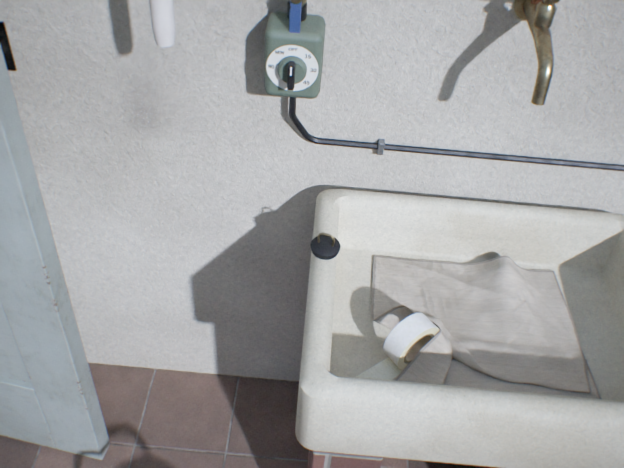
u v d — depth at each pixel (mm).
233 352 1628
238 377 1692
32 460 1510
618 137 1152
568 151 1178
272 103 1150
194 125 1191
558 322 1165
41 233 1056
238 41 1076
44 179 1297
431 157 1205
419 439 977
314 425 971
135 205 1327
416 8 1021
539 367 1095
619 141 1157
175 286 1481
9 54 1114
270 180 1263
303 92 1047
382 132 1175
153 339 1614
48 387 1340
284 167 1241
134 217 1349
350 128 1174
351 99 1135
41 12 1064
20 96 1173
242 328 1564
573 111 1124
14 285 1136
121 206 1331
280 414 1625
